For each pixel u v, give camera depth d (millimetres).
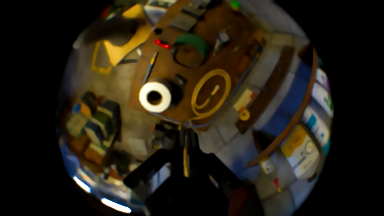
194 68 406
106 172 2030
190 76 430
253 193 199
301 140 94
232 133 493
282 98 252
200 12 177
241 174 330
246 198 182
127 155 2297
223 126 584
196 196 54
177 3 150
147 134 1824
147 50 301
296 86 173
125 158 2301
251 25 234
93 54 466
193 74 425
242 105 482
